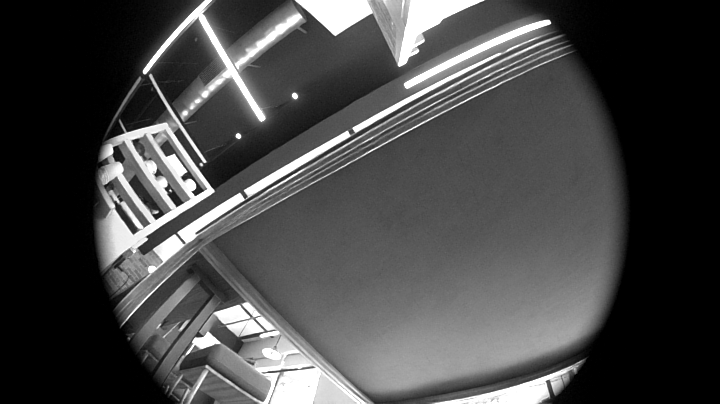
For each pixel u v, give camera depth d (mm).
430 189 592
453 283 722
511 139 512
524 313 749
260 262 784
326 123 2460
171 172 1328
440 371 957
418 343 879
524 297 716
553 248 623
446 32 2128
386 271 732
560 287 682
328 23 1888
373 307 814
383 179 596
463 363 914
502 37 1806
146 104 2790
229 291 1196
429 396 1076
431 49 2220
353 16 2003
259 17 2239
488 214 603
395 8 417
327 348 968
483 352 867
